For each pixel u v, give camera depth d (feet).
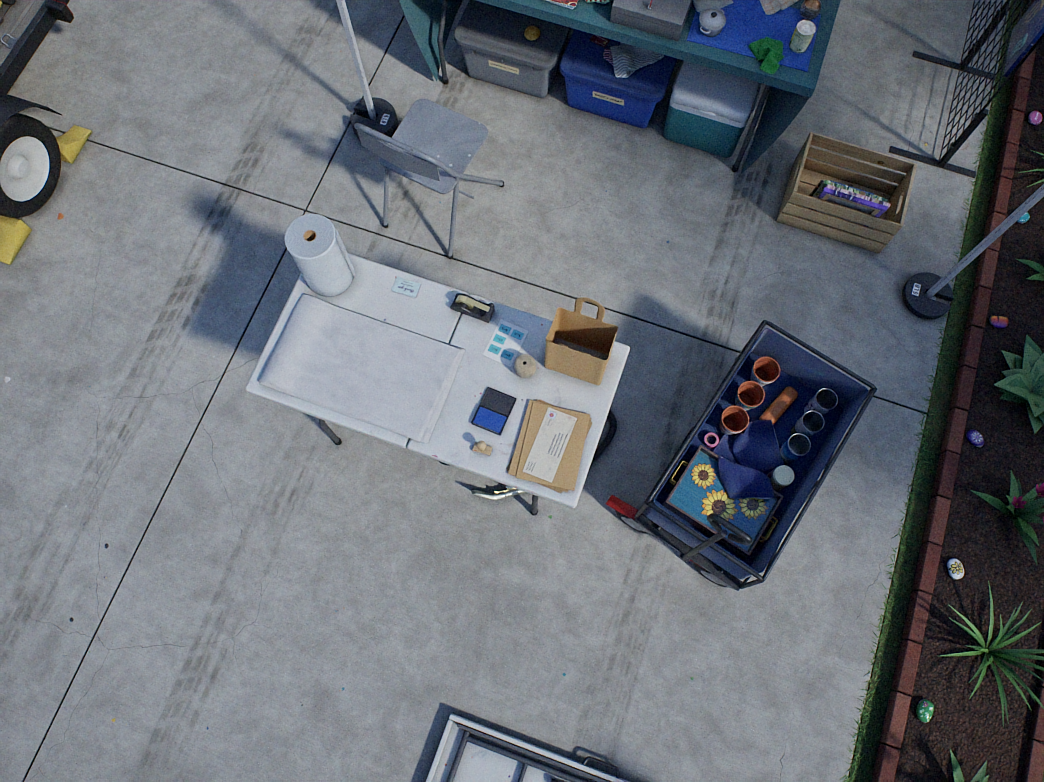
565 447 9.049
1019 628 10.727
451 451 9.096
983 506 11.236
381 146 10.436
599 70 12.449
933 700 10.449
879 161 12.294
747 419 10.519
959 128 12.541
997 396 11.735
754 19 10.947
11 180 12.109
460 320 9.592
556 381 9.354
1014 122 13.096
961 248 12.605
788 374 11.083
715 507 10.351
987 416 11.641
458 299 9.436
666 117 12.811
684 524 9.588
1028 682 10.516
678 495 10.398
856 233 12.304
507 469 9.010
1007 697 10.459
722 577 10.389
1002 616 10.776
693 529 9.614
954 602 10.833
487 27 12.700
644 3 10.672
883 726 10.424
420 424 9.167
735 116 12.116
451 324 9.571
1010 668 10.221
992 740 10.298
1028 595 10.861
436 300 9.666
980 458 11.448
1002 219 12.530
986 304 12.083
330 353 9.433
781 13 10.980
